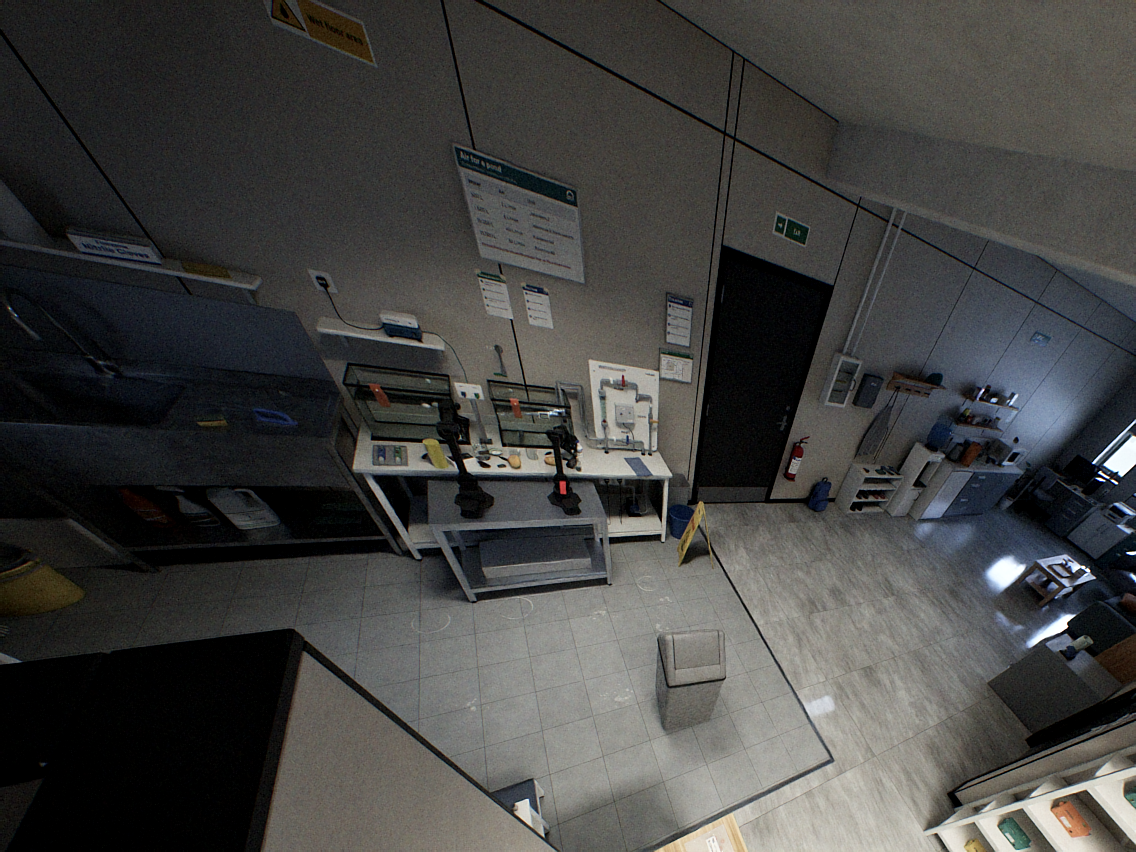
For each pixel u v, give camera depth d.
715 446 3.778
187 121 1.531
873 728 2.962
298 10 1.464
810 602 3.728
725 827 1.391
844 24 1.290
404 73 1.651
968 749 3.110
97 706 0.217
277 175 1.702
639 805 2.131
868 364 3.830
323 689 0.294
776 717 2.766
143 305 1.798
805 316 3.196
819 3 1.236
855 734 2.875
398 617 2.416
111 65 1.399
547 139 1.946
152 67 1.431
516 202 2.051
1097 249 1.506
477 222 2.044
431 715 2.114
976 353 4.358
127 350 1.872
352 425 2.416
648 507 3.668
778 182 2.467
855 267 3.072
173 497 2.282
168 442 1.796
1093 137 1.283
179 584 2.164
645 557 3.447
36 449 1.645
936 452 4.891
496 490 2.439
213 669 0.245
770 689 2.911
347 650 2.202
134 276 1.736
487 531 2.848
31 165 1.468
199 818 0.201
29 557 1.791
